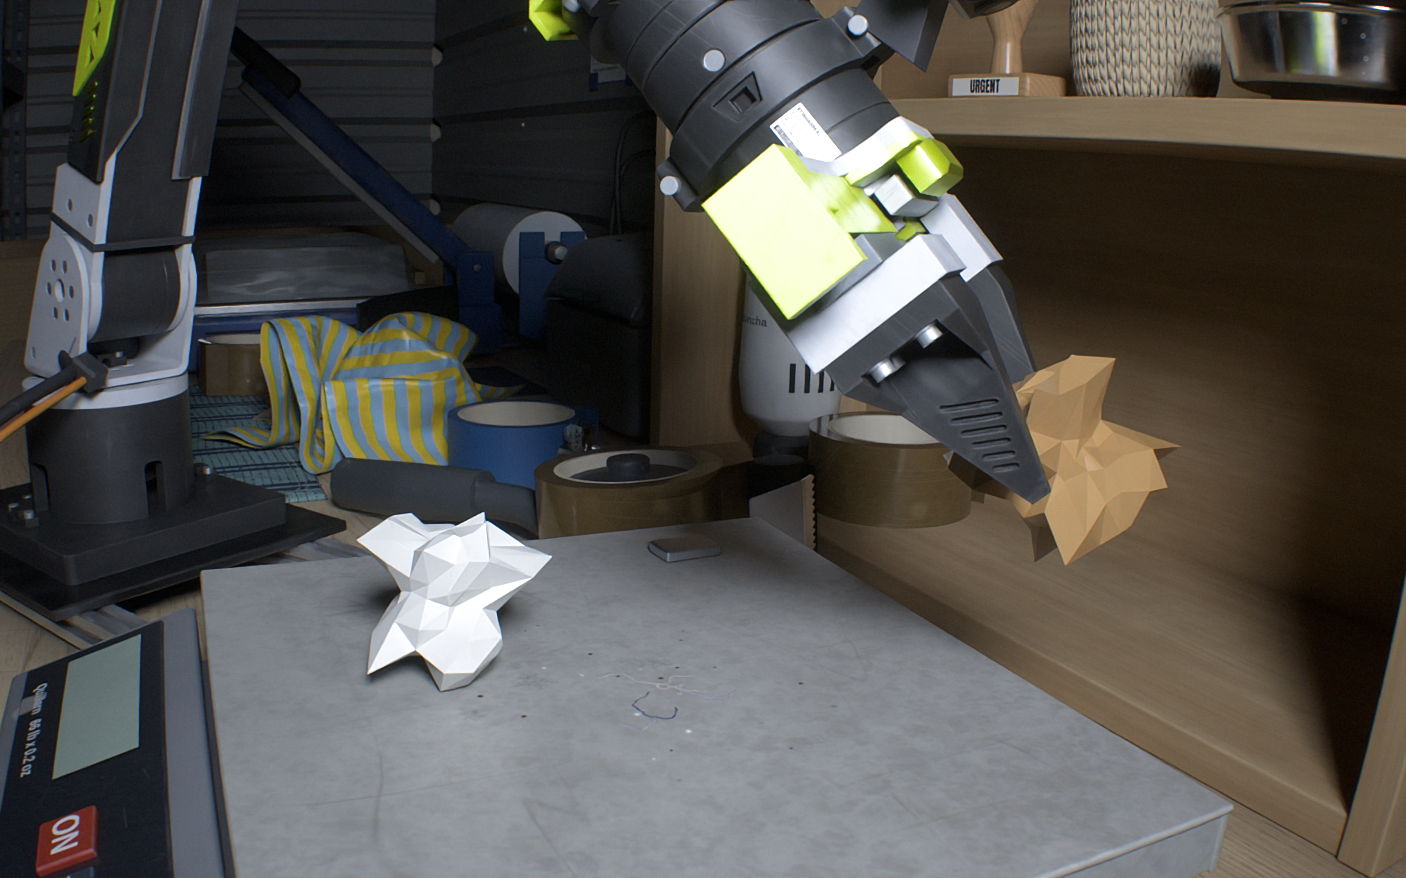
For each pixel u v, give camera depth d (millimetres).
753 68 318
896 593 620
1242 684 484
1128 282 688
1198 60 520
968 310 285
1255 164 593
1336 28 389
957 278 301
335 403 818
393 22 2244
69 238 534
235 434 886
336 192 2266
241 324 1176
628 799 311
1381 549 538
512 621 430
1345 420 555
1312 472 576
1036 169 751
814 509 649
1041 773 328
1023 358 368
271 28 2137
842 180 308
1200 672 498
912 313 278
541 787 315
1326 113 365
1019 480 308
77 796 314
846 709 369
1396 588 530
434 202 2449
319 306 1238
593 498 614
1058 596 592
